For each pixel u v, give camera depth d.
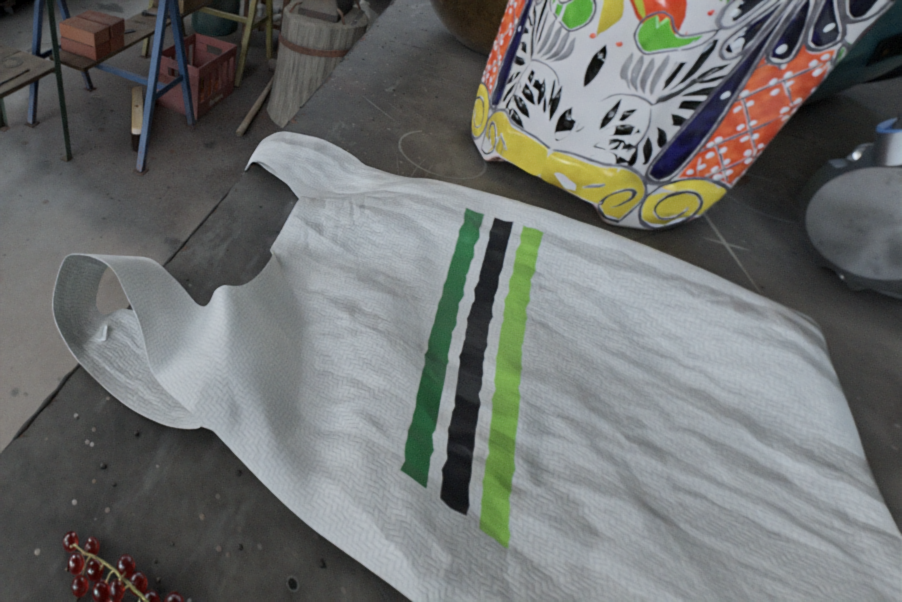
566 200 0.466
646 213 0.422
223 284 0.376
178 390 0.288
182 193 2.110
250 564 0.237
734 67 0.344
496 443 0.271
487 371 0.308
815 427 0.284
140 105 2.480
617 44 0.376
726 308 0.325
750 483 0.268
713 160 0.383
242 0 4.227
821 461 0.274
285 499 0.249
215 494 0.261
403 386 0.293
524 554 0.232
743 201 0.471
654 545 0.238
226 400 0.272
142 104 2.494
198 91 2.514
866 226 0.352
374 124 0.572
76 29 2.332
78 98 2.767
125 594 0.227
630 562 0.229
